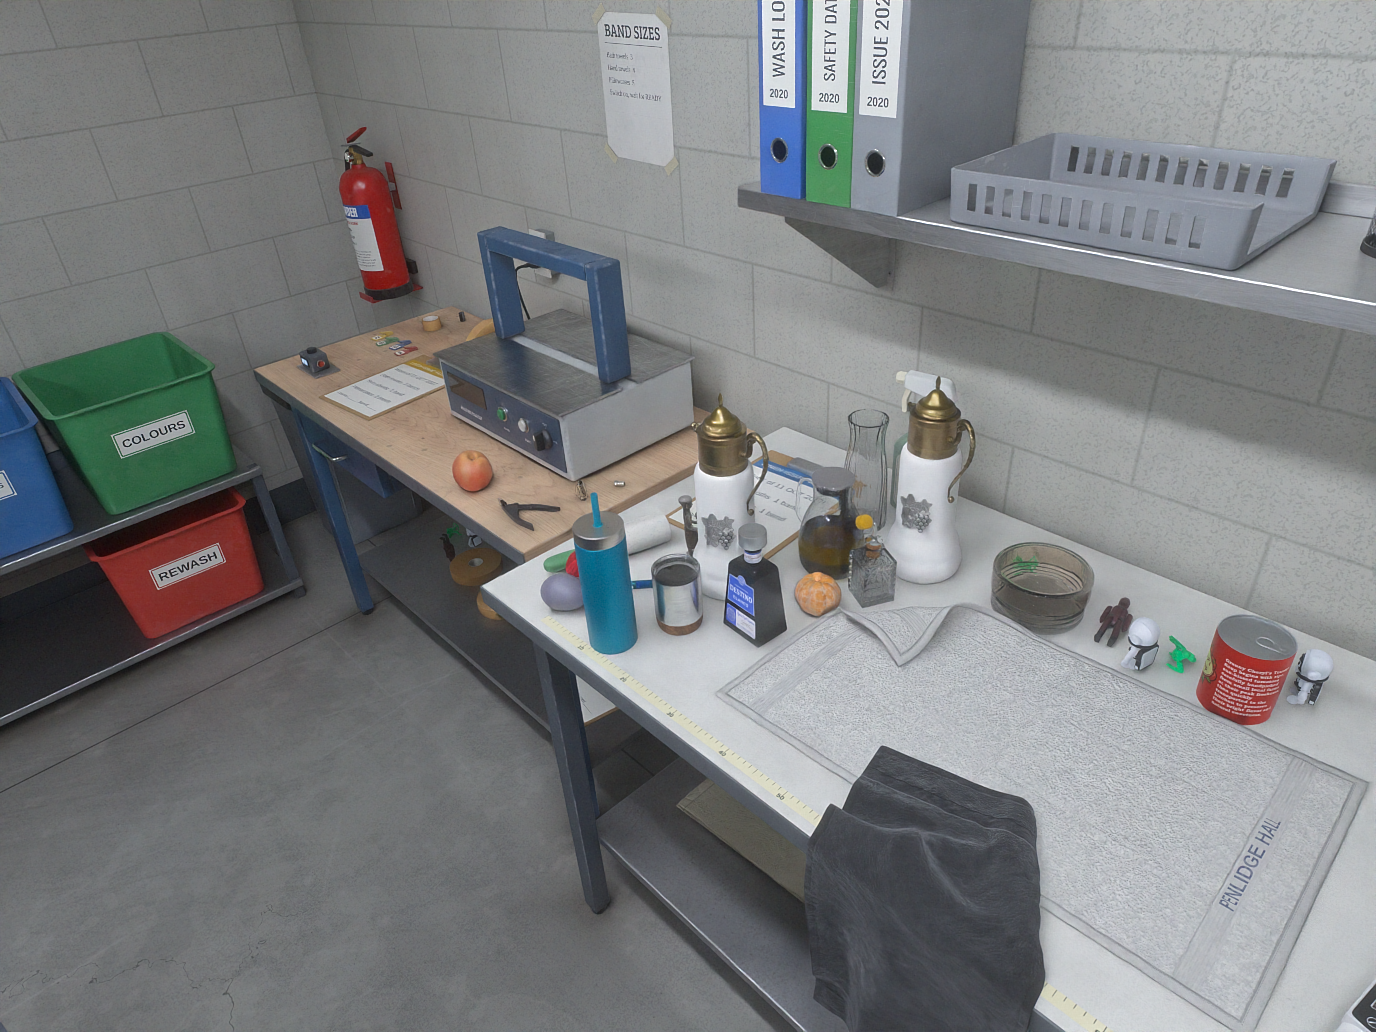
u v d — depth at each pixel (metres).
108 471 2.491
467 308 2.804
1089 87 1.224
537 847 2.133
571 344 2.022
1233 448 1.282
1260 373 1.215
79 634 2.808
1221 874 0.970
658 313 2.116
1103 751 1.121
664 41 1.749
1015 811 1.031
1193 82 1.133
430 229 2.768
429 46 2.357
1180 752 1.113
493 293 2.015
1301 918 0.924
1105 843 1.011
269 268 3.057
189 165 2.788
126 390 2.839
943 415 1.294
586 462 1.820
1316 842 0.997
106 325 2.791
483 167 2.407
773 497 1.666
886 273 1.586
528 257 1.848
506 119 2.240
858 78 1.133
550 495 1.807
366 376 2.376
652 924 1.949
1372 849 0.990
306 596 3.030
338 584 3.077
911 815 1.048
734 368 1.998
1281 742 1.121
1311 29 1.027
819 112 1.195
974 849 0.997
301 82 2.917
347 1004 1.841
